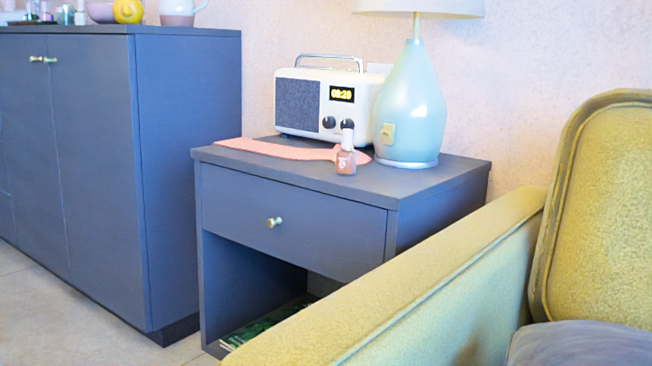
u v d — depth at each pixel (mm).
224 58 1348
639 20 808
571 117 699
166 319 1363
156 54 1187
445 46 1026
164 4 1286
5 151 1719
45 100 1444
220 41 1326
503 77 965
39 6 2105
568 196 699
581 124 694
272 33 1311
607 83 855
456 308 558
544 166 948
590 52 863
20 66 1514
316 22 1217
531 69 930
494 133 997
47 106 1442
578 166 682
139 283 1292
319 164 914
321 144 1096
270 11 1301
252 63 1376
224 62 1350
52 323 1494
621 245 623
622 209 622
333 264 835
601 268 636
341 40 1182
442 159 993
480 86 997
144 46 1158
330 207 816
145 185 1233
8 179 1752
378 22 1112
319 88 1039
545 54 910
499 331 698
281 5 1275
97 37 1202
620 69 839
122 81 1167
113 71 1184
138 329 1470
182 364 1334
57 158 1464
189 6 1304
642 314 600
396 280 518
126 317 1374
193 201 1359
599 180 645
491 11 955
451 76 1030
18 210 1742
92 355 1352
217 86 1348
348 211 794
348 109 1002
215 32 1307
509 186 998
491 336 681
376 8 812
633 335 449
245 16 1360
